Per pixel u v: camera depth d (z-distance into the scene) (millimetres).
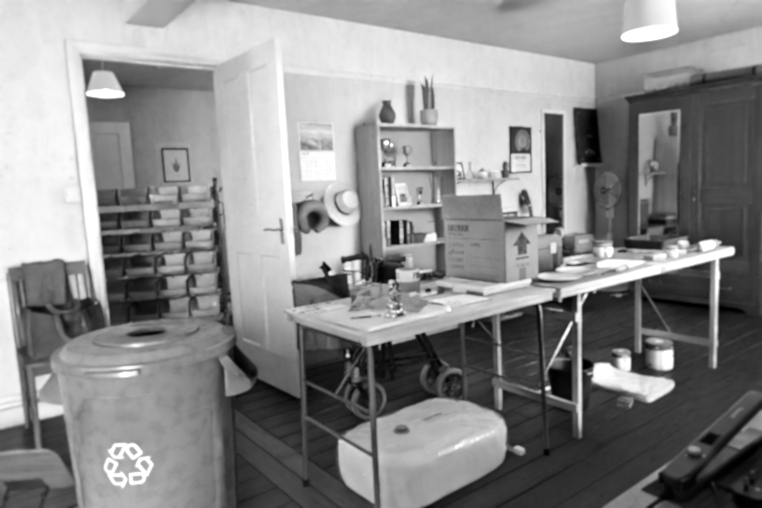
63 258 3213
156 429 1738
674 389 3185
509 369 3660
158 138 6464
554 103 5862
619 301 5532
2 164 3009
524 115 5584
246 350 3760
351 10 4009
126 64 5273
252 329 3678
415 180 4731
